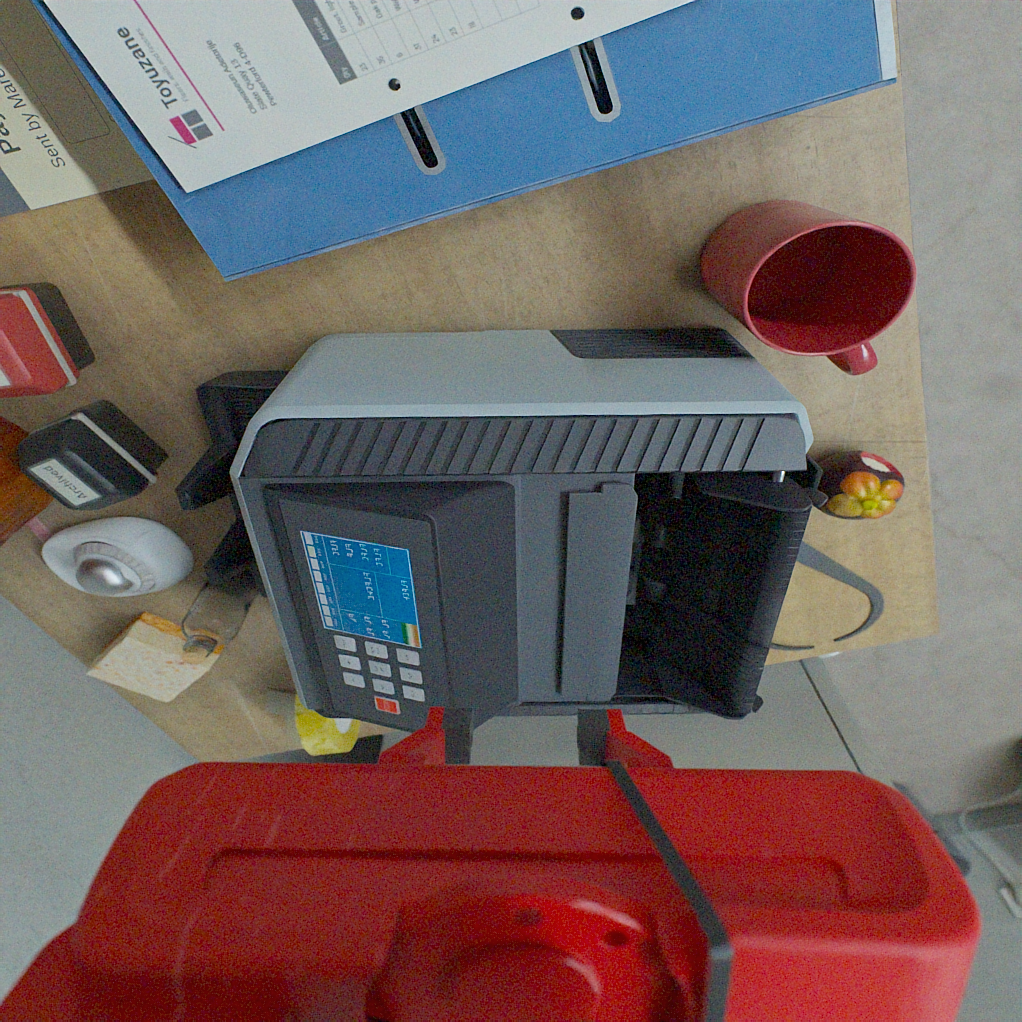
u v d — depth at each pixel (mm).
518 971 158
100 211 425
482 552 366
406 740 242
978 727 1973
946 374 1311
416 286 457
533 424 352
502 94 330
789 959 149
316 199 356
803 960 149
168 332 472
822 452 541
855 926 153
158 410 507
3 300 402
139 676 628
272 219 362
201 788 205
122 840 186
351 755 1104
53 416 509
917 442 537
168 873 174
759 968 150
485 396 363
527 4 306
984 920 1980
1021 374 1314
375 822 193
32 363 416
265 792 204
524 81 327
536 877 160
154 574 558
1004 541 1562
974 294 1220
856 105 399
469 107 333
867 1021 155
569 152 346
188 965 152
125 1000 154
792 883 177
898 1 966
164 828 189
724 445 353
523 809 199
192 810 196
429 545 341
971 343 1275
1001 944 1922
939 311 1237
